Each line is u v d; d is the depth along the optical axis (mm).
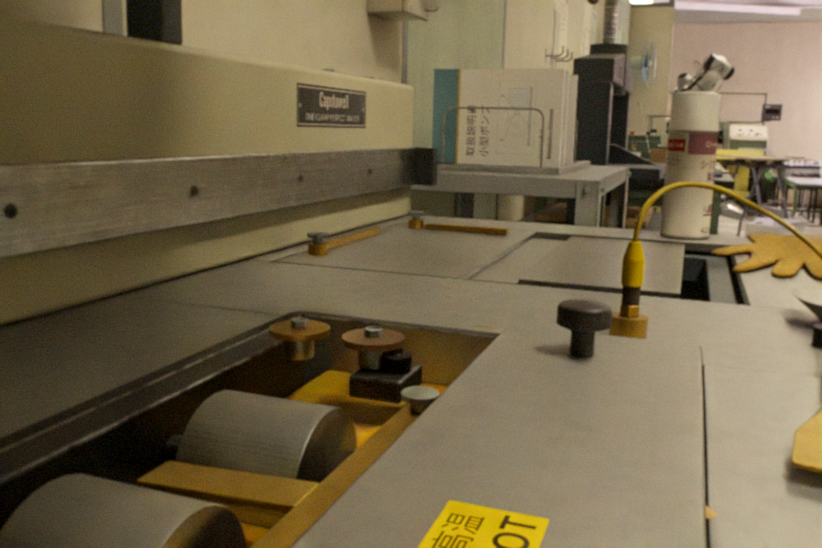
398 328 536
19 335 509
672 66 11633
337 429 368
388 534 246
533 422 345
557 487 282
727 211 7894
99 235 581
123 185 601
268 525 336
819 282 770
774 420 389
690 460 308
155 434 378
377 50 1515
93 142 588
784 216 7536
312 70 914
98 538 251
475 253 898
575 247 964
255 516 337
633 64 6282
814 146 11148
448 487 280
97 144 592
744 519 287
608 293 691
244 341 491
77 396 399
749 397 423
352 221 1057
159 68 653
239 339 492
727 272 912
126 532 252
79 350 479
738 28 11239
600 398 378
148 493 275
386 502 268
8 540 257
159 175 641
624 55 2294
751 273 811
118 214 598
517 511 263
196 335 521
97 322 548
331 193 951
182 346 494
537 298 663
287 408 360
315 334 467
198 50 705
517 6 2601
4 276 521
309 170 891
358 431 447
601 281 747
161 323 549
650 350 464
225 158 729
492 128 1537
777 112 10280
